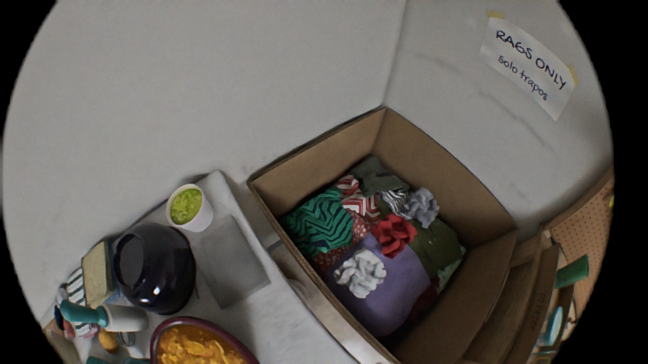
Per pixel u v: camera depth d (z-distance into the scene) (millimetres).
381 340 420
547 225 205
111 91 143
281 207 660
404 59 488
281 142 495
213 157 379
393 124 651
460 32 271
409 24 383
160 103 222
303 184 640
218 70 254
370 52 436
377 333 414
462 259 499
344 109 567
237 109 337
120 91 156
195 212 288
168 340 134
